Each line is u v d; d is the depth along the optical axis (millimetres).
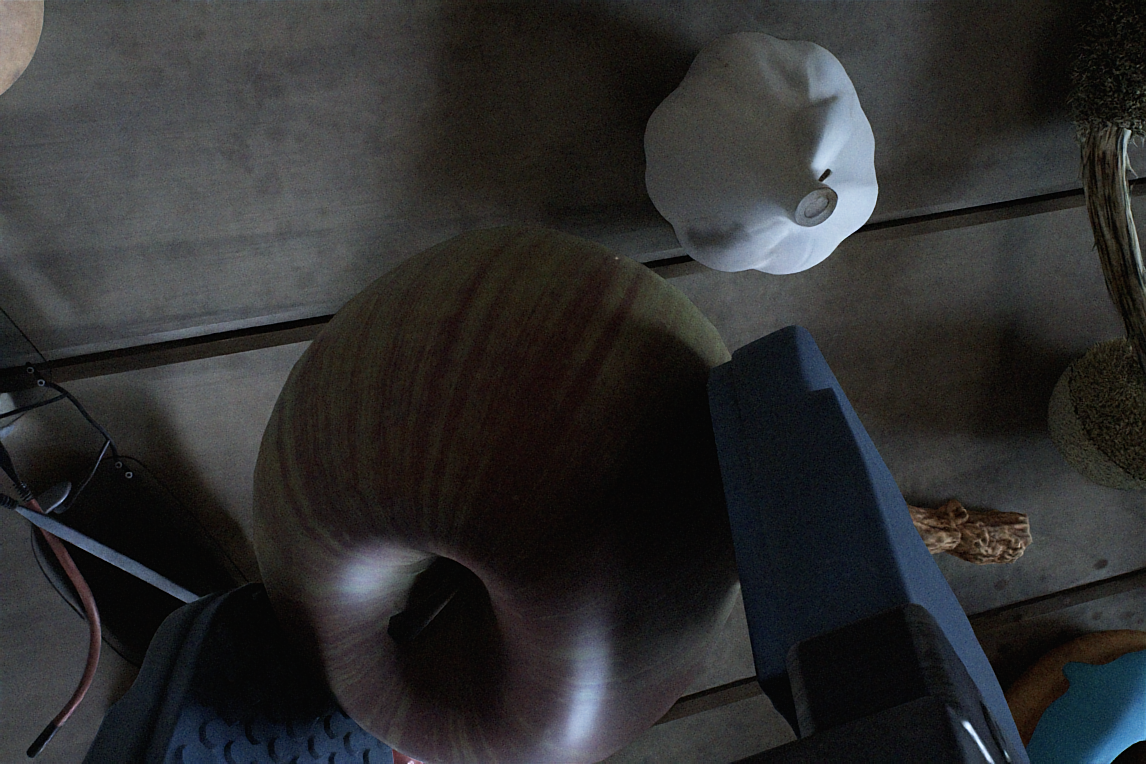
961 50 332
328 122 278
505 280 130
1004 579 387
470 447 118
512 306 126
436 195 291
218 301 280
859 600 90
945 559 376
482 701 132
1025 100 344
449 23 282
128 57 261
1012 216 353
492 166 294
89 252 268
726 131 271
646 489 121
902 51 326
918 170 337
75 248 266
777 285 331
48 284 266
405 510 121
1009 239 354
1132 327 338
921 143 335
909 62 328
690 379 131
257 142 274
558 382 121
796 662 88
